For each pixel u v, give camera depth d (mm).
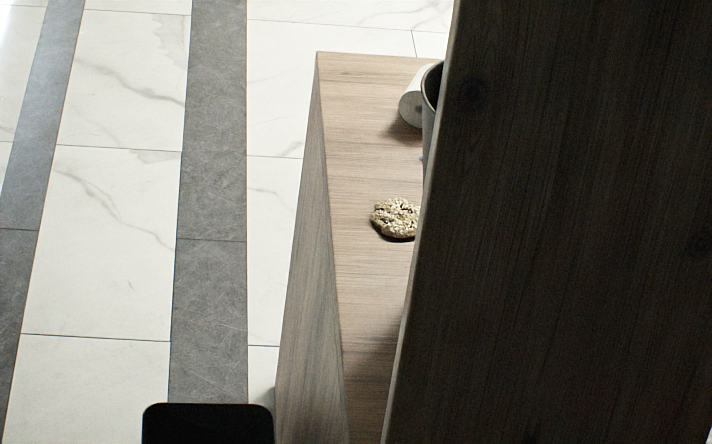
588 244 971
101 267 2498
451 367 1021
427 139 1294
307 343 1753
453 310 991
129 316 2399
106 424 2178
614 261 981
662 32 883
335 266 1495
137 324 2385
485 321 1000
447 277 974
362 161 1667
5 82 2963
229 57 3169
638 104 911
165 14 3297
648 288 998
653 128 923
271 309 2466
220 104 3000
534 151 924
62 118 2877
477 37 873
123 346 2334
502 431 1063
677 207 961
